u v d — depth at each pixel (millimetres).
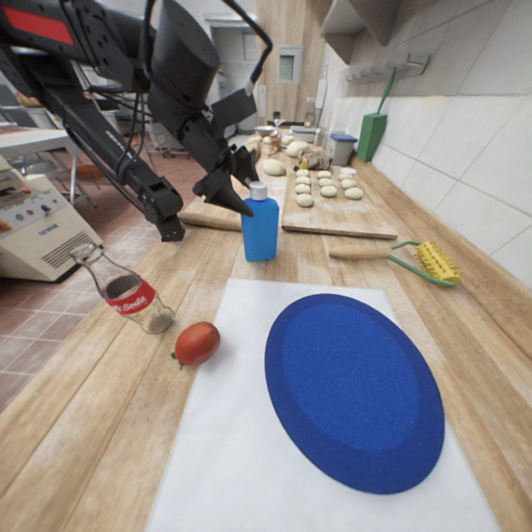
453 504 170
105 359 253
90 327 286
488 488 178
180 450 190
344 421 200
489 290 326
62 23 204
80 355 256
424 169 523
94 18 179
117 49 188
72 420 206
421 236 488
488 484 180
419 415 205
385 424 199
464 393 236
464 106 419
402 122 637
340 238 491
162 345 269
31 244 1238
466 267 368
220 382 236
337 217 524
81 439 195
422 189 524
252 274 382
